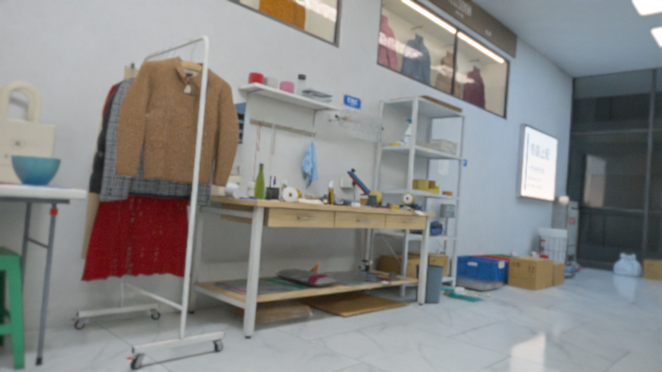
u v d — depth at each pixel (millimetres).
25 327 2360
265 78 3253
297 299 3528
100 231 2330
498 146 6210
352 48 4065
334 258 3985
